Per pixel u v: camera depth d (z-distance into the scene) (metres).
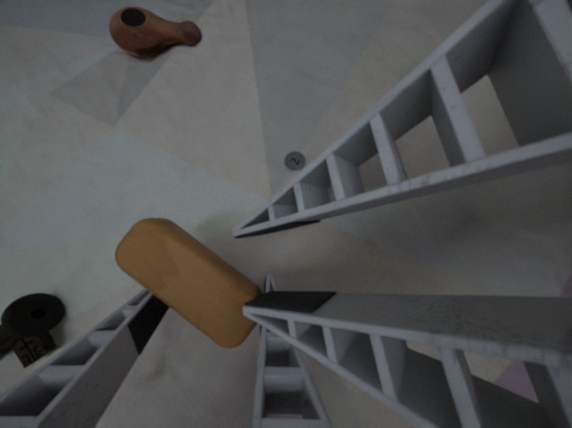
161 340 0.179
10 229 0.204
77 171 0.215
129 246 0.112
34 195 0.211
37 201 0.209
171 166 0.214
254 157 0.213
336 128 0.218
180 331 0.180
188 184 0.209
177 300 0.110
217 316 0.110
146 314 0.107
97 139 0.223
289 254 0.192
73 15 0.261
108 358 0.085
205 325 0.109
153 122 0.225
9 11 0.264
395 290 0.183
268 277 0.126
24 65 0.246
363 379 0.054
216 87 0.233
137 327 0.100
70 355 0.084
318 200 0.078
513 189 0.199
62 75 0.242
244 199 0.204
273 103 0.227
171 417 0.167
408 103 0.054
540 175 0.201
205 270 0.111
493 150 0.208
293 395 0.077
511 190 0.199
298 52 0.240
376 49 0.238
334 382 0.169
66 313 0.186
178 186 0.209
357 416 0.164
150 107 0.230
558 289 0.179
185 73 0.238
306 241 0.194
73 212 0.206
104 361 0.083
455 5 0.248
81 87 0.237
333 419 0.164
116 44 0.249
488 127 0.213
